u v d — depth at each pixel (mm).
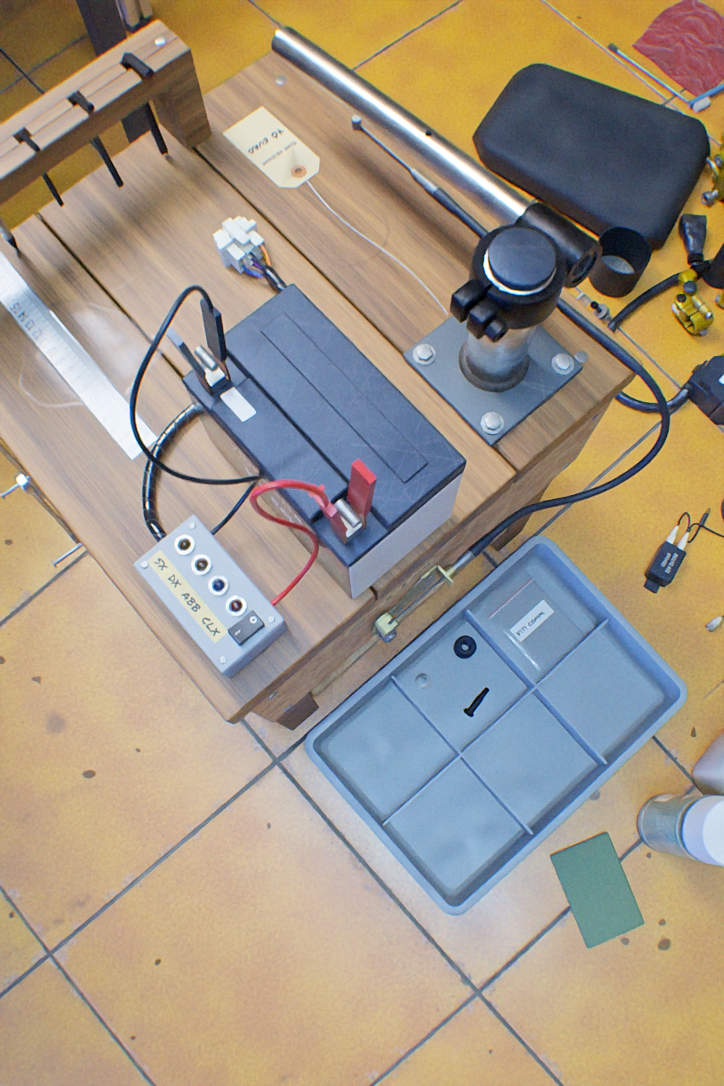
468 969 914
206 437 594
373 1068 890
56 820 957
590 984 908
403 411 484
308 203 639
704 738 970
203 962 919
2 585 1023
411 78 1196
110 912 932
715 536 1027
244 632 523
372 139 652
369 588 569
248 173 646
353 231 632
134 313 618
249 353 494
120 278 625
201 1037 899
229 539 576
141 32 572
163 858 949
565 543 1027
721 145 1146
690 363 1082
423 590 731
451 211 631
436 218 634
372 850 946
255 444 480
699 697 982
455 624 998
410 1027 900
